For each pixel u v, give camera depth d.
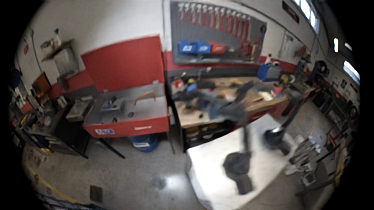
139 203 0.761
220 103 0.423
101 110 0.979
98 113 0.935
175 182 1.042
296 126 1.529
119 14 0.589
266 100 0.944
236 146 0.592
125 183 0.950
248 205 0.666
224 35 0.933
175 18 0.741
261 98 0.913
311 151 0.521
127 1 0.521
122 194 0.811
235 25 0.855
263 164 0.456
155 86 1.174
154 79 1.119
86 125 0.642
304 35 0.910
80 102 1.008
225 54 1.103
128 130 0.786
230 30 0.896
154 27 0.784
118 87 1.063
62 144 0.704
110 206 0.611
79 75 0.823
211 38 0.942
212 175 0.459
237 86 0.622
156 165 1.222
